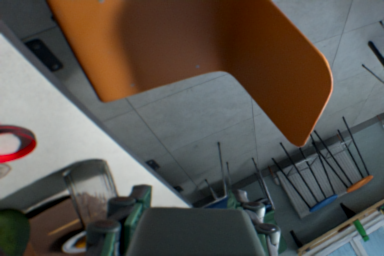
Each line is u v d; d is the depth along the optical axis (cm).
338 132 393.2
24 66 33.2
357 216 341.5
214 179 318.2
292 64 74.4
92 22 62.8
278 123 96.8
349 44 224.0
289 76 78.3
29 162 47.0
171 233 7.7
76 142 49.8
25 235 52.5
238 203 22.2
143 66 82.3
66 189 59.6
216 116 214.3
